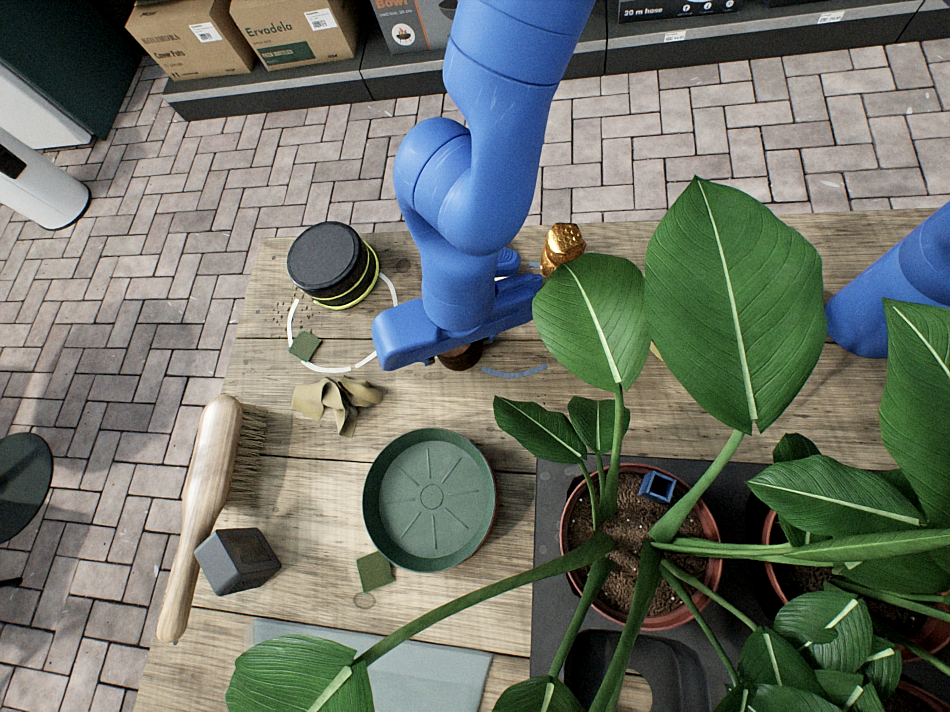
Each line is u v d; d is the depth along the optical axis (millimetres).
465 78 259
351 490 611
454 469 563
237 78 2009
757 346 292
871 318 489
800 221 618
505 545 551
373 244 744
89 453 1666
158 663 583
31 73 1966
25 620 1491
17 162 1847
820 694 297
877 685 300
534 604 476
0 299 2038
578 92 1800
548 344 370
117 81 2337
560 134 1746
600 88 1790
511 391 615
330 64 1919
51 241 2105
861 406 528
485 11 234
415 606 547
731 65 1701
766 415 292
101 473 1628
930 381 209
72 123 2159
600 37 1675
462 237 317
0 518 1623
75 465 1659
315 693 223
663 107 1697
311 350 693
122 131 2287
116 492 1589
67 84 2106
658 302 290
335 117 2020
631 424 570
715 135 1612
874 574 288
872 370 539
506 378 623
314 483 624
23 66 1937
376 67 1857
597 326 362
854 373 541
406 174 324
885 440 207
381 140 1918
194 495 582
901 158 1450
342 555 584
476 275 395
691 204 308
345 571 577
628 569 432
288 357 702
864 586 358
